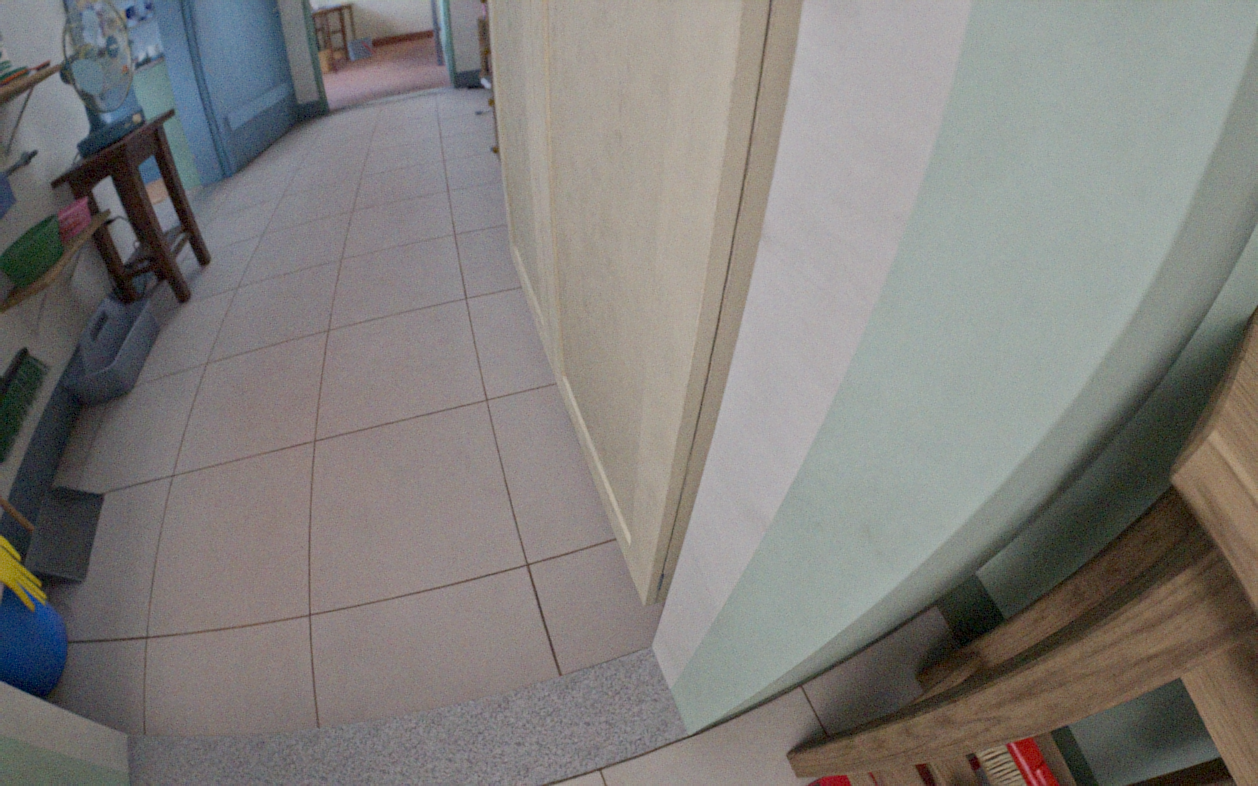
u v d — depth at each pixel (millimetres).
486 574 780
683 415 371
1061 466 201
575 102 467
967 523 147
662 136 304
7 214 610
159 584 669
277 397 1036
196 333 1202
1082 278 88
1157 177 61
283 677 609
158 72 1608
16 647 362
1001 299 114
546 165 631
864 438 185
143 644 577
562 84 497
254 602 690
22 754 213
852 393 187
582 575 789
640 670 679
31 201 709
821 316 196
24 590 440
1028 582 544
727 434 308
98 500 762
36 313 767
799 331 213
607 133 401
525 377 1112
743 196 253
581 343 704
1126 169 68
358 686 622
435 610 727
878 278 160
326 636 671
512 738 596
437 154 2166
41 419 760
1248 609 81
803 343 212
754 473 284
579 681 663
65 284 906
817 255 188
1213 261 115
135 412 967
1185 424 308
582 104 447
